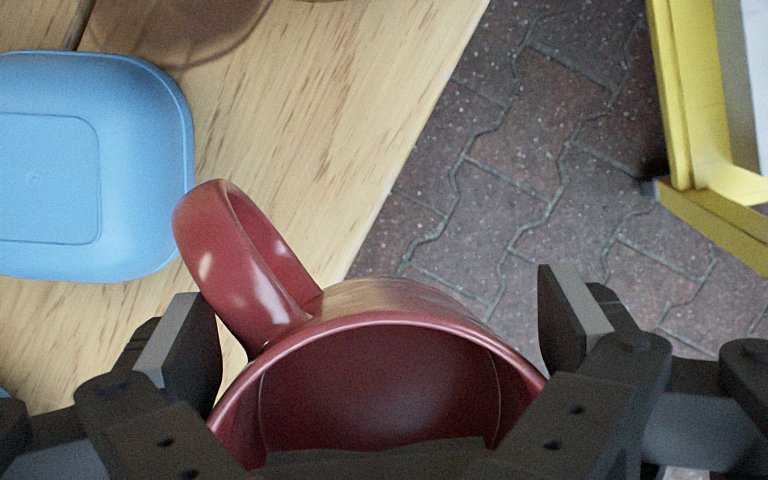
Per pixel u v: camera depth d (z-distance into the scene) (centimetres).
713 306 134.2
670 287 133.6
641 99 126.4
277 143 35.4
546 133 128.4
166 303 37.5
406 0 33.7
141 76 32.9
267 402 24.9
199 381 16.1
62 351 38.4
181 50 34.6
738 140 102.3
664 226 131.3
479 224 132.6
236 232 16.9
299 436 25.0
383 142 35.2
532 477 9.2
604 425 10.5
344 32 34.1
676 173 108.6
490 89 127.1
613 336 13.8
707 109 105.0
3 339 38.4
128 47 34.7
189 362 15.4
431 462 11.0
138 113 31.7
